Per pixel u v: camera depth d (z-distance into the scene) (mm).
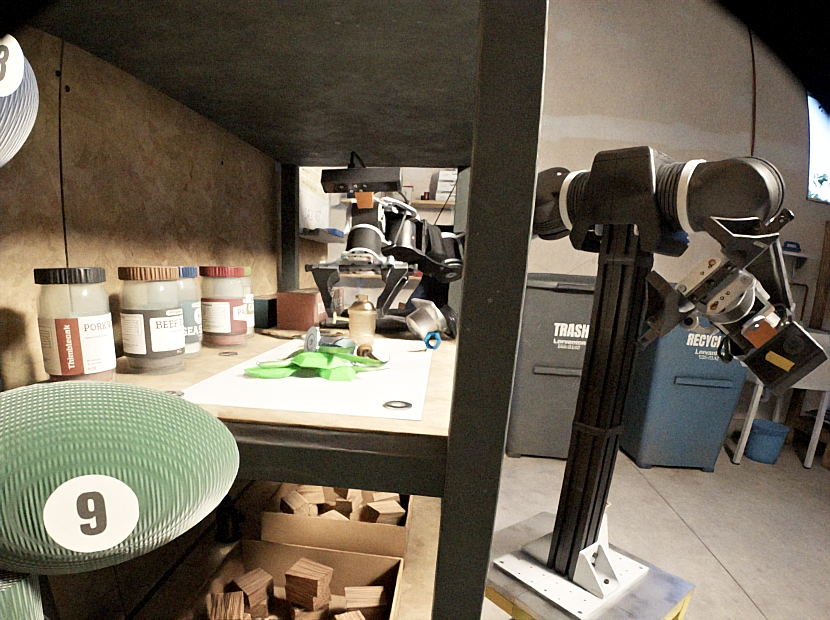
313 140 858
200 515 163
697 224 586
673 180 582
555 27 2531
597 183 665
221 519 795
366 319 681
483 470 299
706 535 1846
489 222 255
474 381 283
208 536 820
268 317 851
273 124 756
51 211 462
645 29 2452
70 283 369
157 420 144
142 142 597
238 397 405
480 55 231
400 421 361
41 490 121
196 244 776
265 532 765
